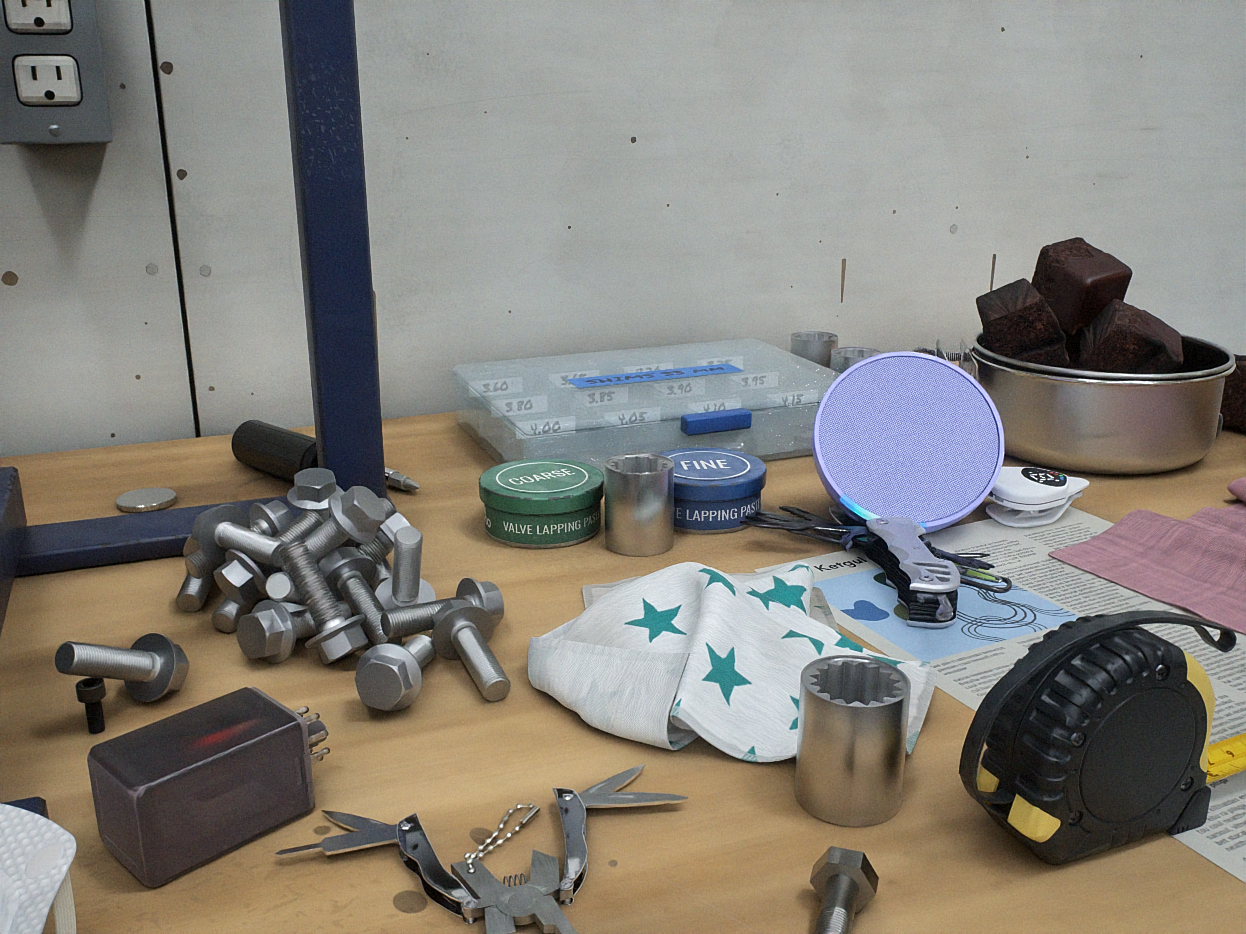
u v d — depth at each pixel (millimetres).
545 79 841
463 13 808
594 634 480
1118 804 371
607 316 911
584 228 883
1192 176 1075
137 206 770
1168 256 1092
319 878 368
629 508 605
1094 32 993
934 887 364
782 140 920
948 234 1000
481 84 826
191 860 369
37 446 791
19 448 788
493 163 845
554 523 618
